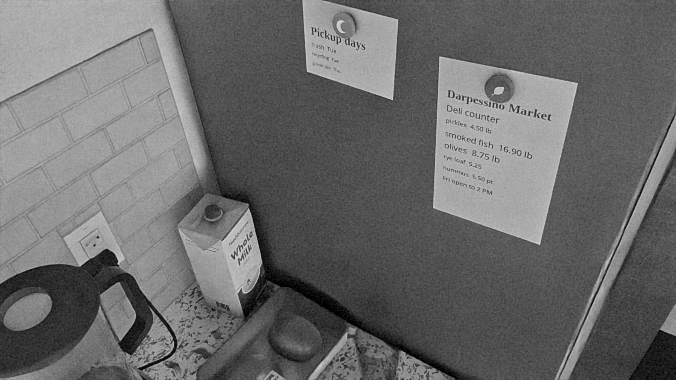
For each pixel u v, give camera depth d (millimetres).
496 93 515
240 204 906
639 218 525
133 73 780
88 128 744
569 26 450
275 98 731
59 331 546
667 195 489
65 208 755
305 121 723
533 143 538
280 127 763
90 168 769
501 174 584
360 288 898
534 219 595
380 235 778
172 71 850
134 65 774
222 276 917
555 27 457
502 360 788
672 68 423
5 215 682
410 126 620
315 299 1017
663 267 536
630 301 586
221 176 944
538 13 459
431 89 572
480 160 590
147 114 825
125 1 737
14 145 662
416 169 656
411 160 652
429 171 645
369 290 886
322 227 854
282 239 952
